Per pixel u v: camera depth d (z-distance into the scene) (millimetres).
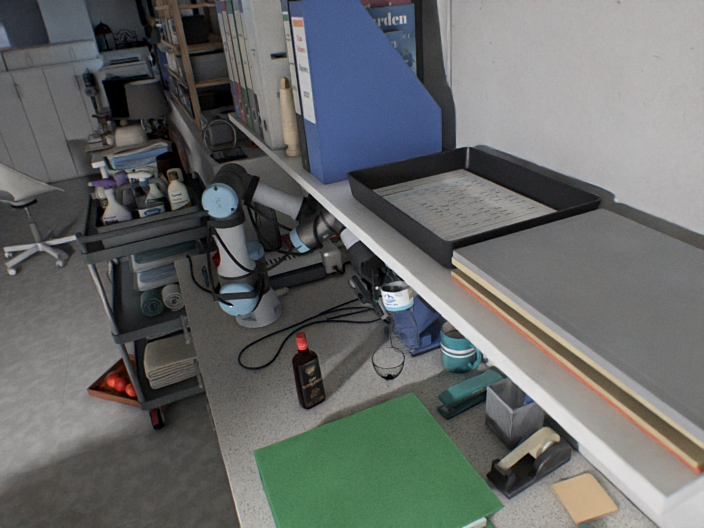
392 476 825
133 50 6847
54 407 2429
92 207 2325
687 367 390
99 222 1923
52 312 3220
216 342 1323
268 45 1087
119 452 2149
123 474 2044
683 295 475
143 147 3311
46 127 5534
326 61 850
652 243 568
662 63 594
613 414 404
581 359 451
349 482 821
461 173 914
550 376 449
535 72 789
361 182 868
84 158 5812
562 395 427
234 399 1129
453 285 596
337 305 1432
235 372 1210
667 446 368
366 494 799
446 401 1011
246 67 1248
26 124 5446
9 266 3713
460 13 922
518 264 551
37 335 2999
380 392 1111
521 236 609
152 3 7128
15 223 4711
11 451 2196
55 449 2189
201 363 1251
